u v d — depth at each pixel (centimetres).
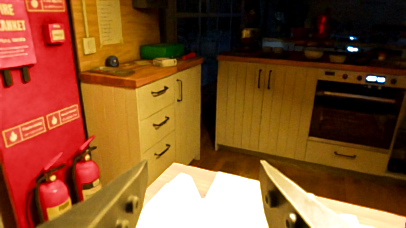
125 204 9.7
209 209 50.6
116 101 153.2
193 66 209.2
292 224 8.3
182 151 213.6
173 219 47.4
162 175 60.9
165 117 179.5
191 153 231.5
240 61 233.1
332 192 211.7
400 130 249.2
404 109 250.0
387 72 193.9
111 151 167.1
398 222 48.8
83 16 151.9
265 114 238.6
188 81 204.8
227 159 254.5
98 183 157.1
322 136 226.6
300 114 227.6
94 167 153.8
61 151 150.6
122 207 9.5
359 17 928.6
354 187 218.4
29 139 131.7
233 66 235.6
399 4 878.8
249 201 52.4
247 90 237.7
